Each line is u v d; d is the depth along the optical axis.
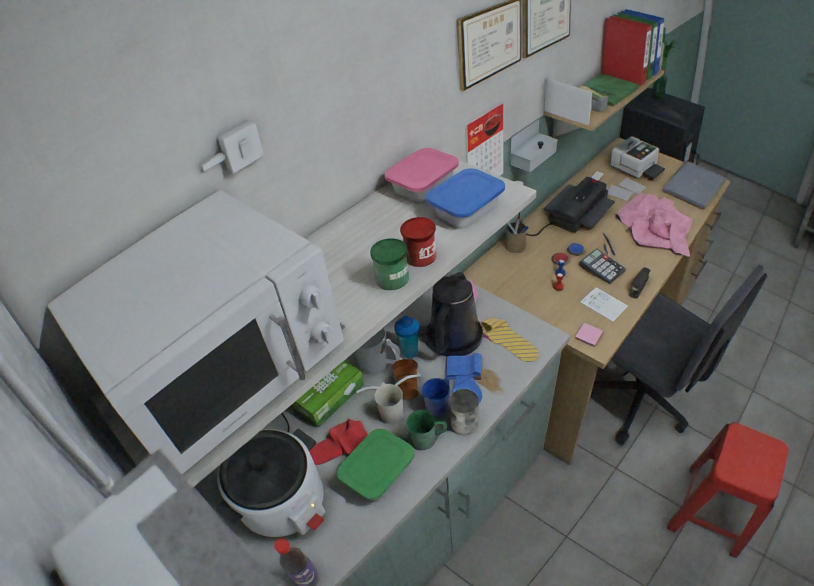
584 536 2.129
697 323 2.287
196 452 0.997
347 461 1.482
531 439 2.107
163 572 0.194
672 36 2.988
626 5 2.349
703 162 4.016
